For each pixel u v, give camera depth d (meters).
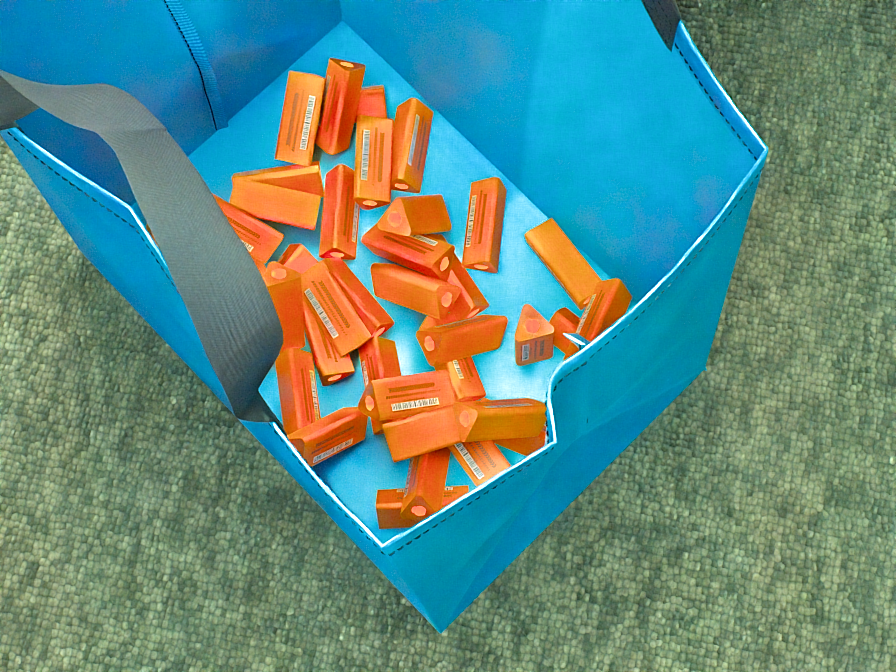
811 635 0.863
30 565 0.884
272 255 0.930
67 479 0.897
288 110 0.919
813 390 0.900
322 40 0.967
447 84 0.901
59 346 0.918
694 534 0.879
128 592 0.878
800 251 0.923
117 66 0.812
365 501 0.888
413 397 0.870
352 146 0.947
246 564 0.881
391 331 0.915
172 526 0.888
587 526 0.882
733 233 0.658
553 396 0.598
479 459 0.874
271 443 0.749
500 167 0.934
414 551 0.599
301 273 0.916
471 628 0.868
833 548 0.875
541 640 0.865
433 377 0.880
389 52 0.944
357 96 0.929
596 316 0.877
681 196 0.728
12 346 0.919
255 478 0.894
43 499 0.894
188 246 0.505
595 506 0.885
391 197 0.938
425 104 0.954
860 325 0.910
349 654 0.866
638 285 0.886
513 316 0.916
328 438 0.867
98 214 0.636
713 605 0.868
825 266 0.920
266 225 0.895
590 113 0.770
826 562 0.873
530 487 0.675
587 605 0.870
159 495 0.893
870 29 0.960
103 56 0.800
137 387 0.910
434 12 0.838
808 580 0.871
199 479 0.895
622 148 0.762
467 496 0.561
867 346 0.906
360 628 0.870
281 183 0.926
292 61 0.959
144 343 0.918
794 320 0.912
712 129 0.638
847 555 0.874
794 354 0.906
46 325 0.922
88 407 0.908
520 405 0.856
